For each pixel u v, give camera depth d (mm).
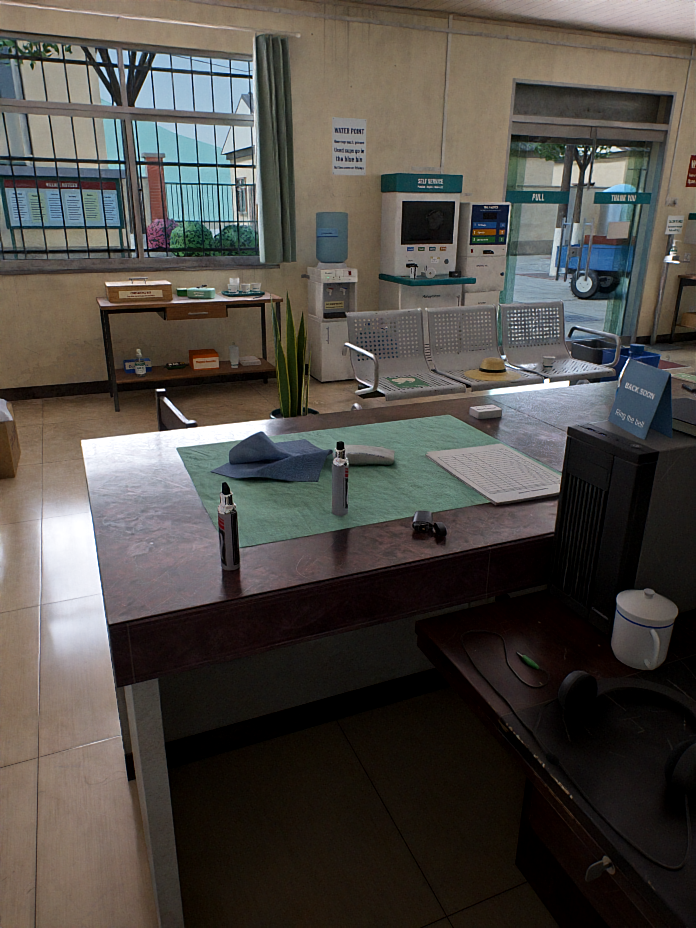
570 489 1117
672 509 1043
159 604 975
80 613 2464
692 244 7210
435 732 1917
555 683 986
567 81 6023
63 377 5209
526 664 1026
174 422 1950
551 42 5828
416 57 5443
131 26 4635
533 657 1042
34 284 4922
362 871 1517
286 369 3756
